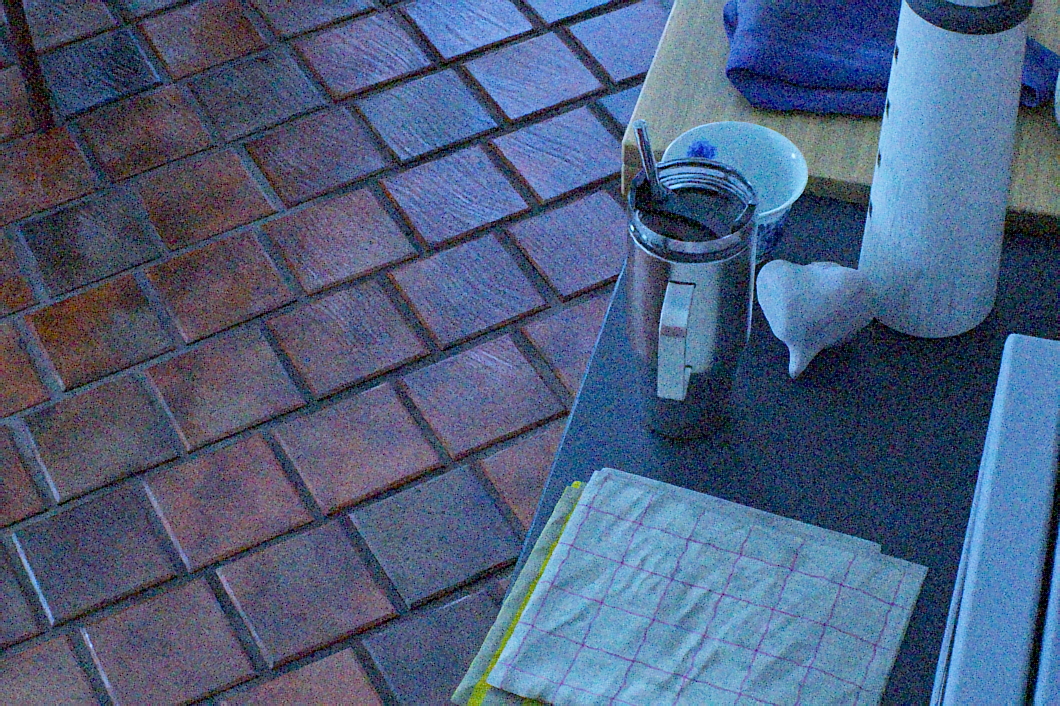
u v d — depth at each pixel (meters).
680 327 1.045
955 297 1.181
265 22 2.931
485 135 2.744
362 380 2.438
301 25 2.915
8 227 2.648
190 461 2.357
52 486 2.333
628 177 1.325
